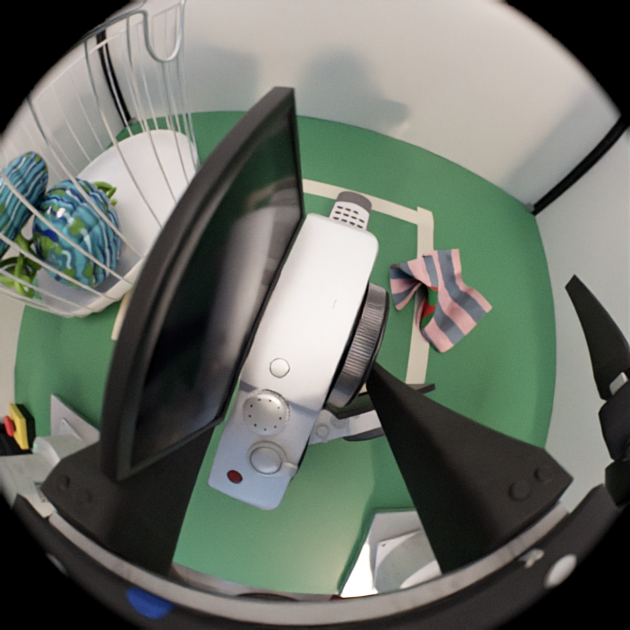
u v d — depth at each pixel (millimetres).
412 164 391
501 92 202
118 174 320
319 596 673
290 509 233
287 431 77
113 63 149
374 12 137
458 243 354
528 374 312
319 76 299
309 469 250
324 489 245
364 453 261
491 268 352
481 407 290
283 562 206
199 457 59
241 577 187
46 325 237
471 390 295
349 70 276
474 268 346
